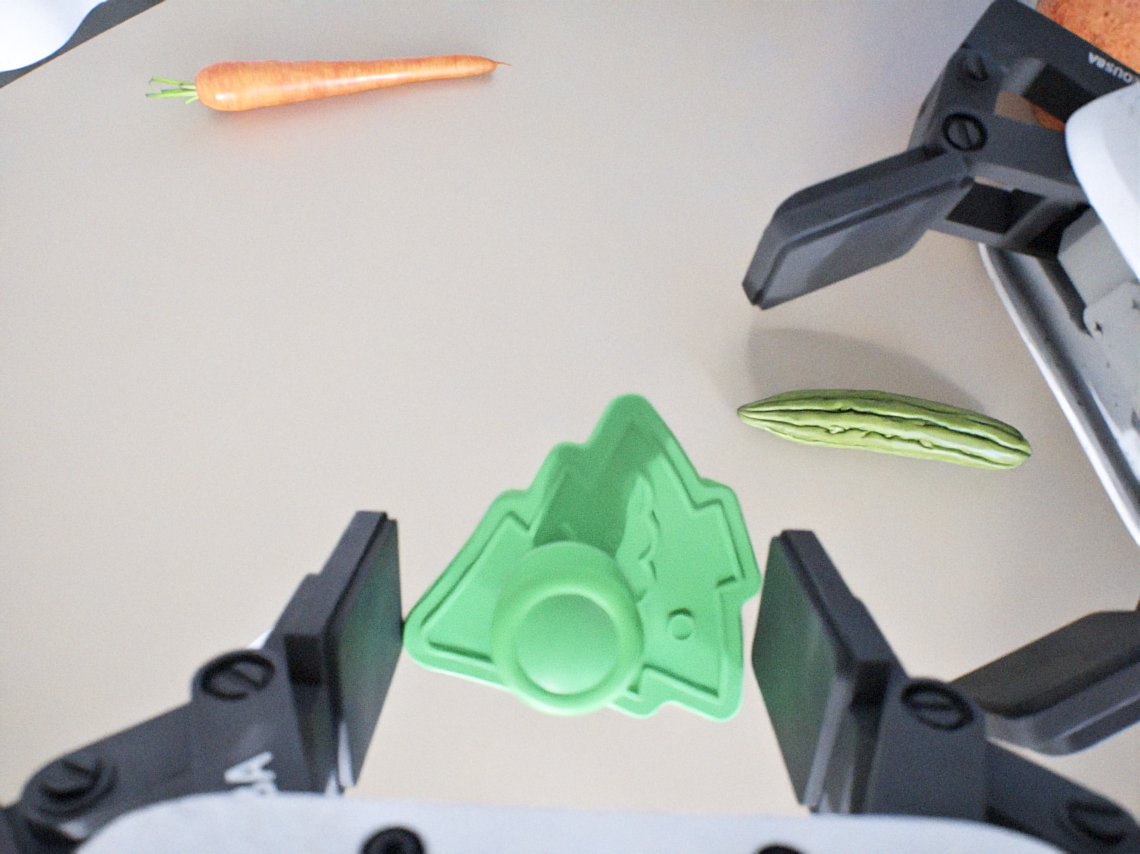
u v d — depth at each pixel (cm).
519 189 45.3
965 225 15.4
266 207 42.0
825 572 11.5
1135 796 39.3
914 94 54.6
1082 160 12.9
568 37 50.2
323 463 37.8
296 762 7.8
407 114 45.8
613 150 47.6
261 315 39.8
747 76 52.0
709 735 36.6
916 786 7.7
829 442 41.2
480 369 41.0
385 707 34.5
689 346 43.7
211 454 37.0
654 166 47.7
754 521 40.8
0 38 40.1
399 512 37.7
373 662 11.7
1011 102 56.6
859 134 52.1
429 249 42.9
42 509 34.6
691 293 45.0
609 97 49.0
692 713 36.9
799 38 54.4
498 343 41.7
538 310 42.8
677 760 36.0
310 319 40.2
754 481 41.6
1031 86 15.4
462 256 43.1
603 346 42.8
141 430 36.7
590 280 44.1
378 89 46.1
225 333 39.1
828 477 42.5
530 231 44.5
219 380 38.3
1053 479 45.3
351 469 38.0
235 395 38.2
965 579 41.9
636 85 49.8
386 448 38.6
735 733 36.9
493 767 34.5
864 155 51.4
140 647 33.4
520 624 10.8
